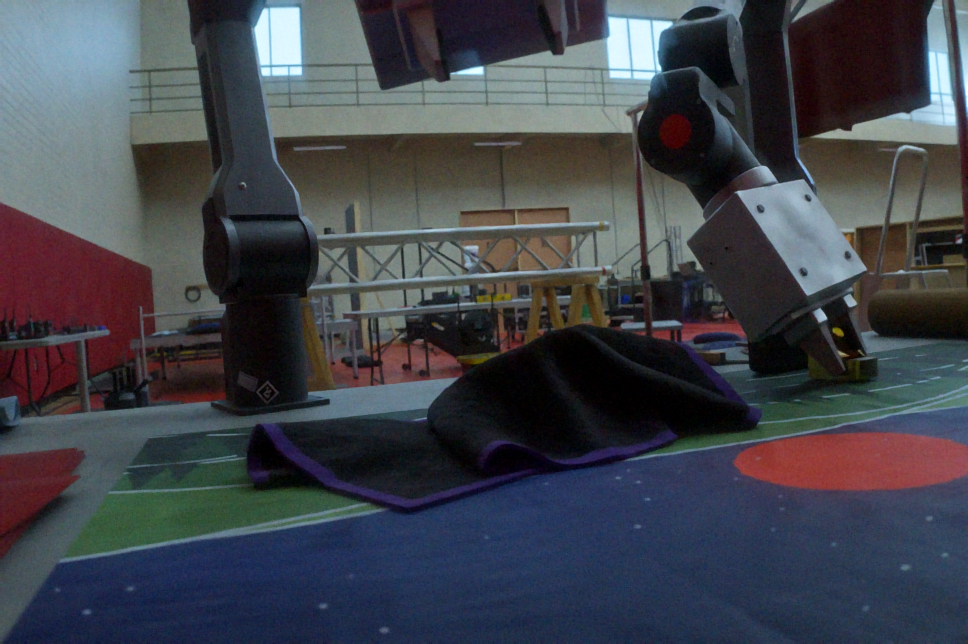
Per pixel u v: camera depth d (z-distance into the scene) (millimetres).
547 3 298
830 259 557
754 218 532
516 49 345
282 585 225
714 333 8466
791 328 546
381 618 198
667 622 182
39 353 7576
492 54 346
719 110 600
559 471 351
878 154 24441
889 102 1642
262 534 279
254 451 387
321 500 326
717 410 404
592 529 262
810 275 530
